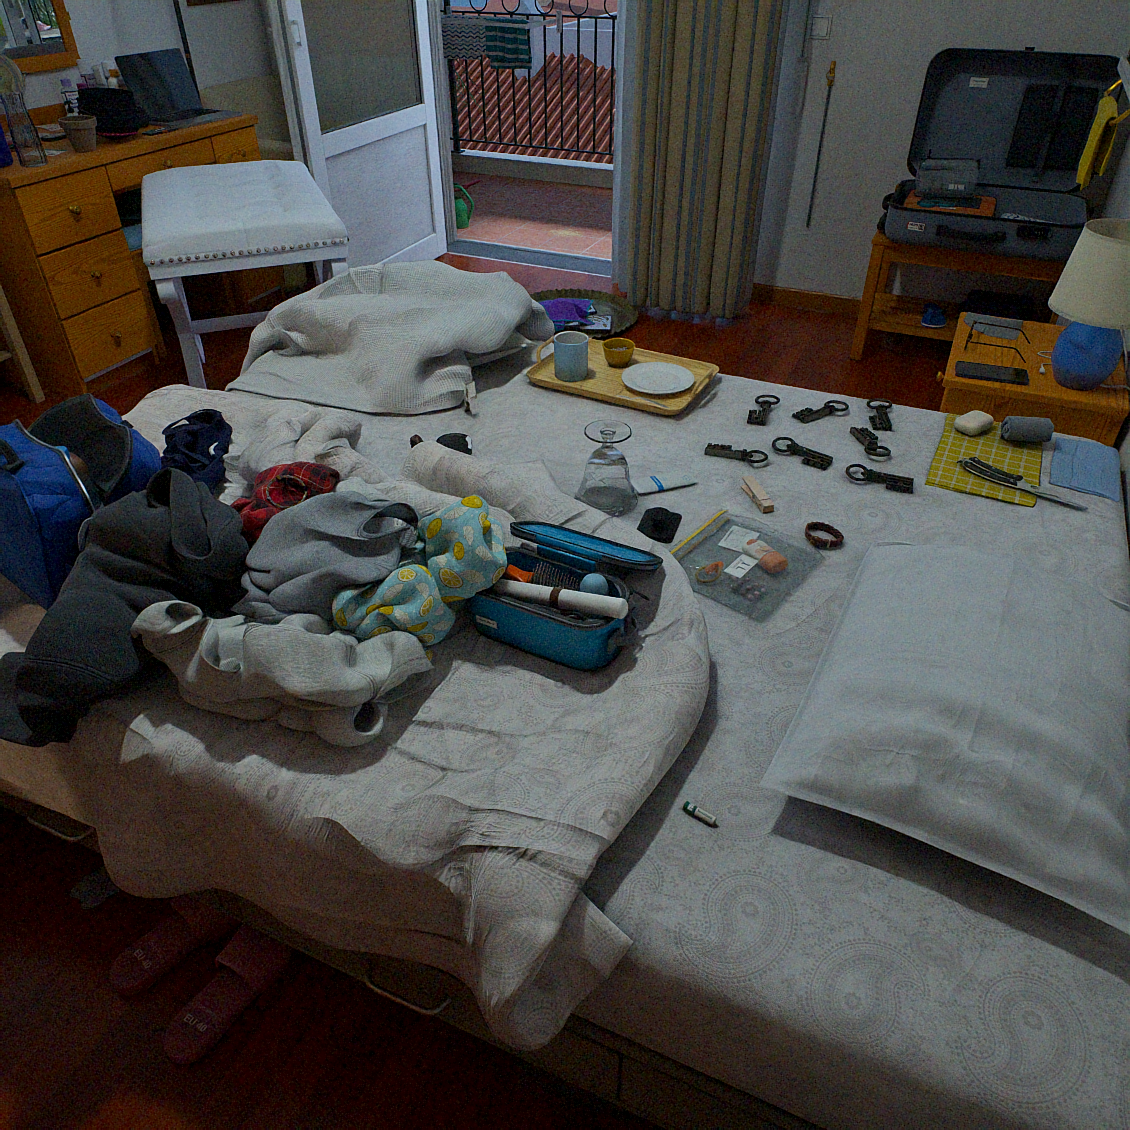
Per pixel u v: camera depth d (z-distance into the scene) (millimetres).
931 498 1657
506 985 922
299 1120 1255
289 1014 1376
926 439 1844
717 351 3448
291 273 3943
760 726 1196
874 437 1829
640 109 3268
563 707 1207
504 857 967
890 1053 864
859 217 3557
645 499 1658
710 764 1141
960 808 972
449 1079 1299
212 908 1455
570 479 1716
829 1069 900
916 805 988
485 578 1242
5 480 1271
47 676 1099
